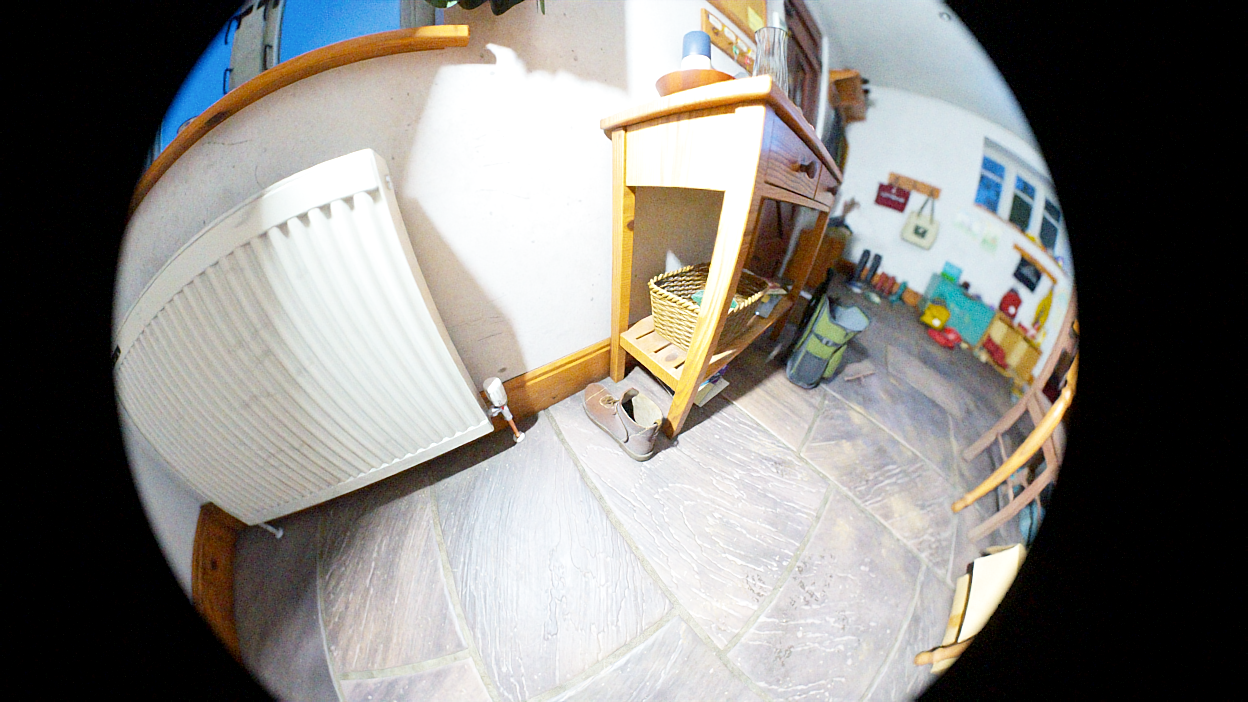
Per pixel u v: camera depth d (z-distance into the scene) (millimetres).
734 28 362
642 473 562
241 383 153
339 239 201
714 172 283
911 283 1331
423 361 352
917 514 260
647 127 337
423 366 353
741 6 303
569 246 523
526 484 541
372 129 210
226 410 132
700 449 604
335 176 161
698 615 284
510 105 302
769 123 198
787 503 438
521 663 218
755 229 898
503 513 477
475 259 419
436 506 473
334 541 323
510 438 655
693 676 184
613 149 419
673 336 622
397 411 359
